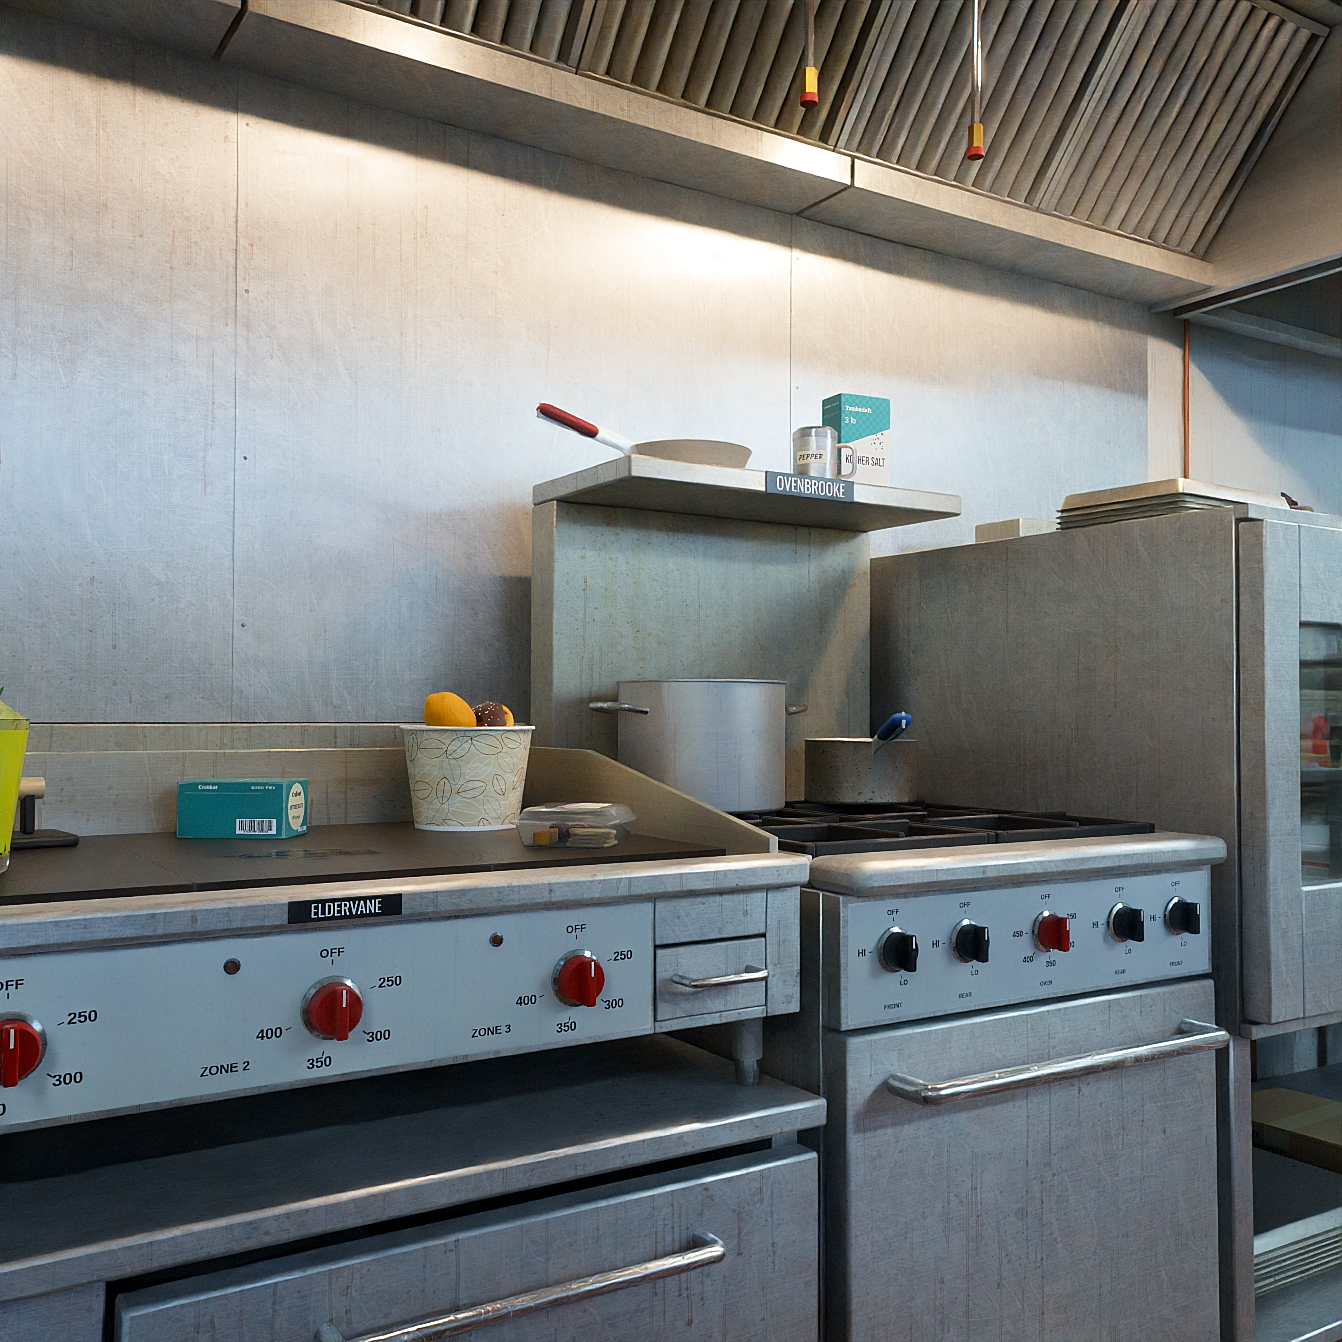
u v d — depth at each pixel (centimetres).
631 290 233.1
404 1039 117.6
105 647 185.4
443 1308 117.7
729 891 135.3
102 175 186.7
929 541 270.5
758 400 247.7
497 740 173.1
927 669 229.0
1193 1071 172.5
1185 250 294.0
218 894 110.1
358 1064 115.3
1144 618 191.2
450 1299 118.1
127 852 145.9
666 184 237.6
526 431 221.4
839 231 259.2
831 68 231.1
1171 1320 168.9
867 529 233.1
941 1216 148.2
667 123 217.5
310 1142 126.0
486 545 217.1
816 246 256.0
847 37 228.4
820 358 256.0
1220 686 180.5
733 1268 134.6
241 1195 112.4
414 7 198.9
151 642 188.7
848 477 209.9
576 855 144.1
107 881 121.4
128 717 186.9
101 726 167.5
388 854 144.4
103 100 187.0
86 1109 103.6
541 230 223.8
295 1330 110.7
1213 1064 174.7
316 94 203.4
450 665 213.2
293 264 200.9
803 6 222.1
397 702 208.2
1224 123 276.3
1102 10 247.8
